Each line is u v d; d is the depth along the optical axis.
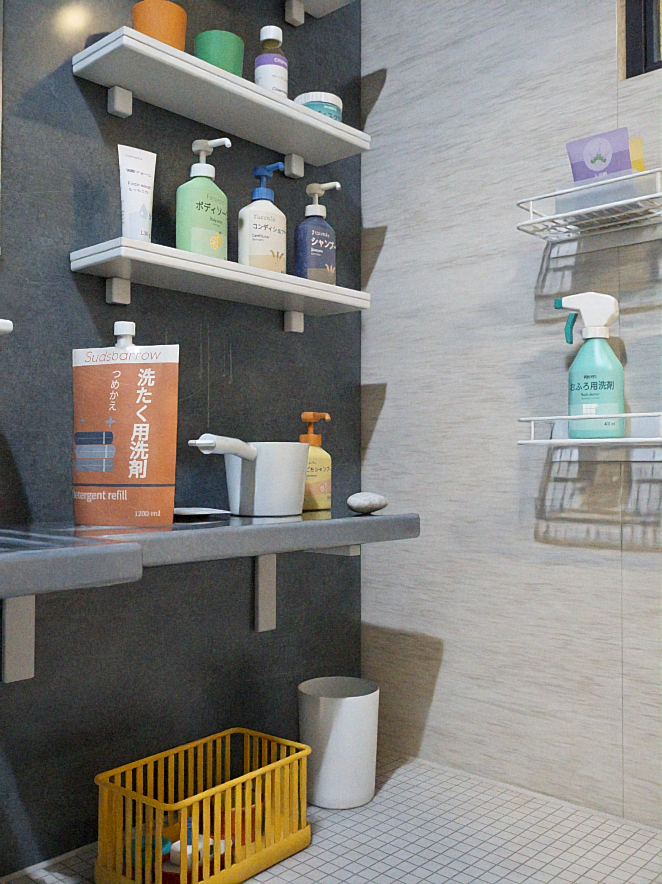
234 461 1.209
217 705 1.317
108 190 1.187
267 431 1.407
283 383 1.437
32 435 1.096
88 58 1.118
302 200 1.479
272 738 1.204
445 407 1.460
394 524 1.247
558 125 1.326
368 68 1.595
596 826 1.216
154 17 1.145
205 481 1.307
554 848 1.147
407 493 1.511
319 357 1.504
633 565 1.230
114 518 1.006
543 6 1.348
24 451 1.088
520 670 1.351
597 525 1.268
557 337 1.319
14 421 1.078
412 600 1.499
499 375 1.388
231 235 1.356
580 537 1.286
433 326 1.480
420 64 1.512
